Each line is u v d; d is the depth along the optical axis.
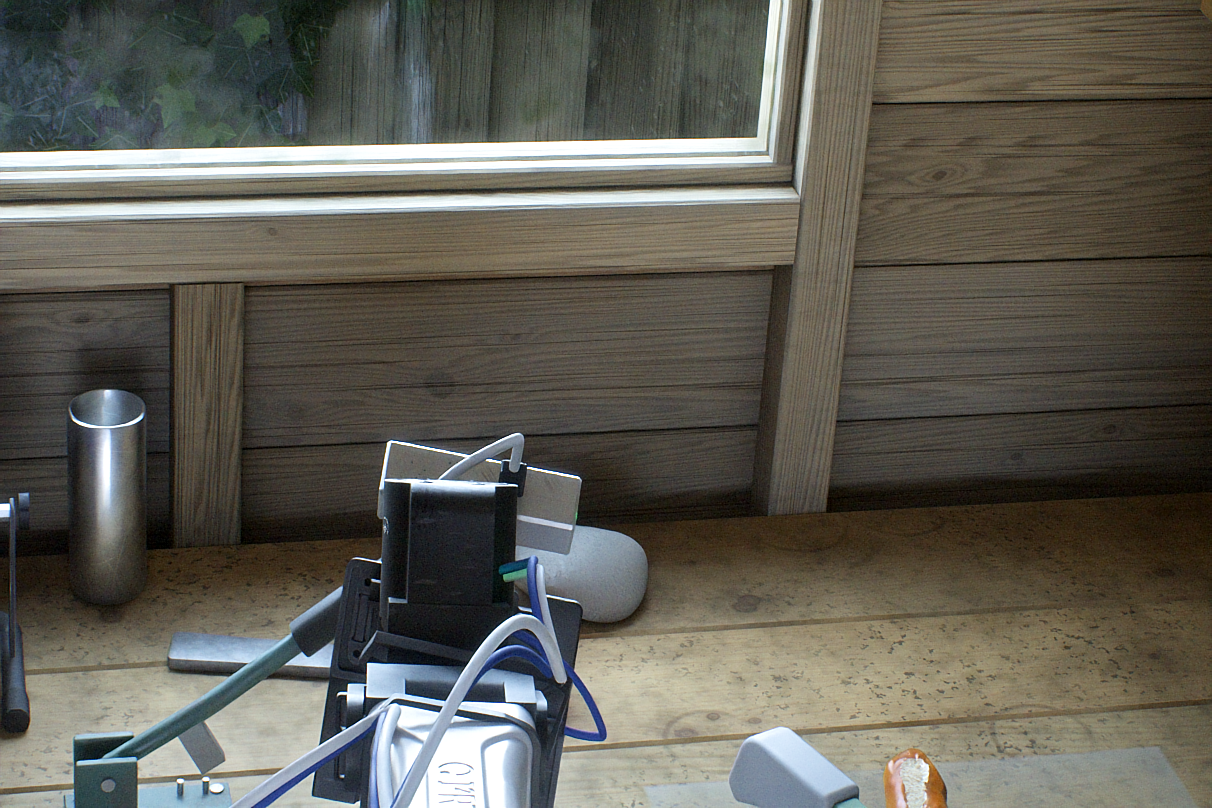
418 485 1.131
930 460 2.028
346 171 1.803
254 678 1.569
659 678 1.772
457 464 1.198
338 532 1.936
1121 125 1.949
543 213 1.821
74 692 1.705
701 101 2.742
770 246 1.871
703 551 1.909
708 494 1.995
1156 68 1.936
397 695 1.028
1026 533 1.967
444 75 2.662
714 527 1.938
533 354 1.914
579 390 1.934
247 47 2.585
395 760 0.999
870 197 1.925
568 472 1.960
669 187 1.860
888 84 1.892
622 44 2.694
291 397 1.883
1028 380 2.019
